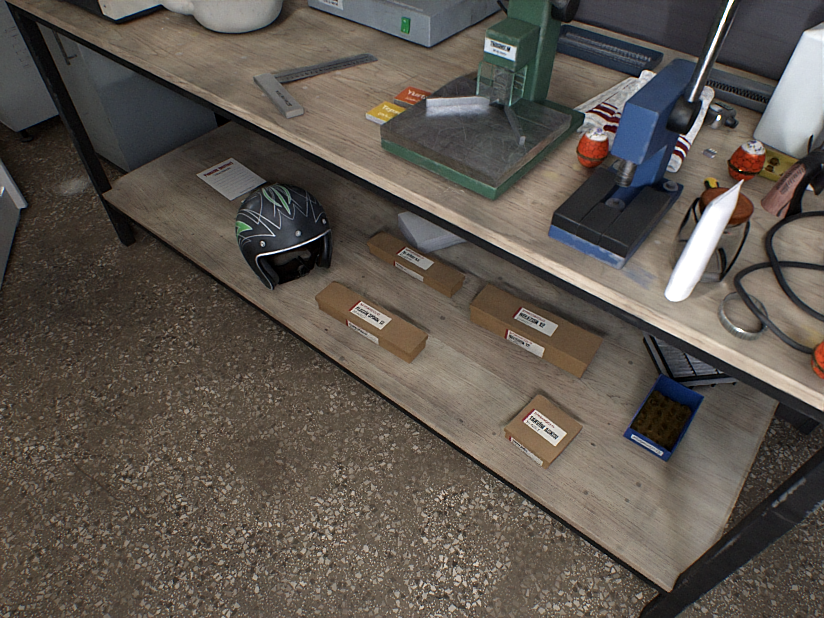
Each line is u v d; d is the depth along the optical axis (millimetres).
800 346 653
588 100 1043
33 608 1269
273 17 1239
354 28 1257
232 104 1030
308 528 1399
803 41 844
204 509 1428
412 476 1494
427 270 1604
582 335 1422
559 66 1143
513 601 1292
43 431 1569
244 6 1177
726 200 610
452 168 844
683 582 1048
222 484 1473
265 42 1205
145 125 2256
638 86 1009
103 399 1641
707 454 1278
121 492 1455
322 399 1650
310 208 1478
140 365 1723
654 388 1375
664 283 734
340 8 1261
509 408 1355
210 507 1432
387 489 1469
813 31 834
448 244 1729
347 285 1622
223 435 1568
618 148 706
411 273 1641
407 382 1402
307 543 1375
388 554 1360
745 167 853
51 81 1613
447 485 1478
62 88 1645
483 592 1305
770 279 741
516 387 1395
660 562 1120
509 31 843
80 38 1314
